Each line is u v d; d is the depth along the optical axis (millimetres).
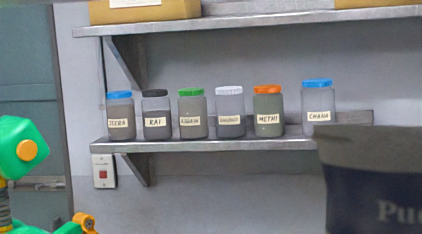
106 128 2415
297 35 2219
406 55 2153
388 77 2178
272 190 2336
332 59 2208
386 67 2174
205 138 2144
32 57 2537
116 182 2460
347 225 534
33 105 2572
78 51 2406
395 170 532
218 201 2389
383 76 2181
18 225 1662
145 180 2381
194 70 2321
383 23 2151
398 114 2192
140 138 2220
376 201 520
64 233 2032
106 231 2512
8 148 1537
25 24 2519
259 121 2080
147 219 2465
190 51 2312
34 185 2610
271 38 2241
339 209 542
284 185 2323
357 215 528
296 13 1922
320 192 2299
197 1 2185
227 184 2370
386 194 519
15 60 2555
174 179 2412
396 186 522
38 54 2529
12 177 1561
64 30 2403
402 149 537
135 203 2464
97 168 2447
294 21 1927
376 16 1873
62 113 2456
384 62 2172
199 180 2391
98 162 2442
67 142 2481
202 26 1991
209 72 2310
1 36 2550
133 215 2475
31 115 2582
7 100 2585
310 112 2037
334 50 2201
